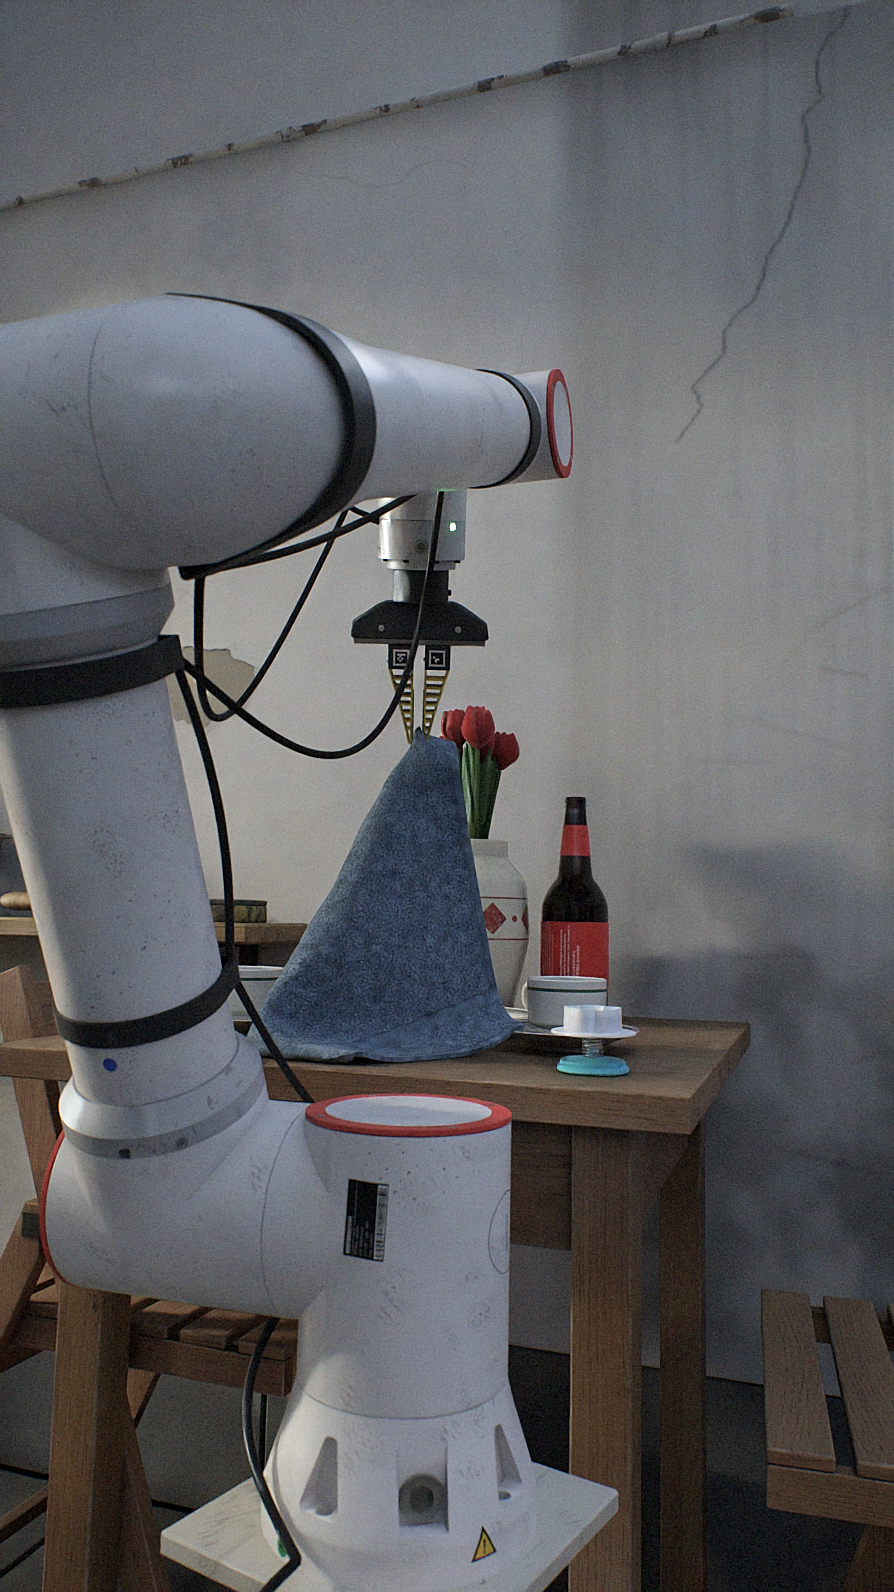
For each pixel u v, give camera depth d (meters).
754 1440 1.331
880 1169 1.315
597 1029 0.879
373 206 1.708
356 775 1.609
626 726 1.481
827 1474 0.810
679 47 1.564
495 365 1.607
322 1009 0.964
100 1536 0.975
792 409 1.453
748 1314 1.348
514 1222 0.879
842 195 1.462
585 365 1.559
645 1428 1.374
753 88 1.520
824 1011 1.357
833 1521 1.292
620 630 1.499
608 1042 1.011
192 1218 0.584
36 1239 1.071
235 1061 0.612
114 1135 0.574
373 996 0.976
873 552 1.398
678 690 1.463
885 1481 0.800
